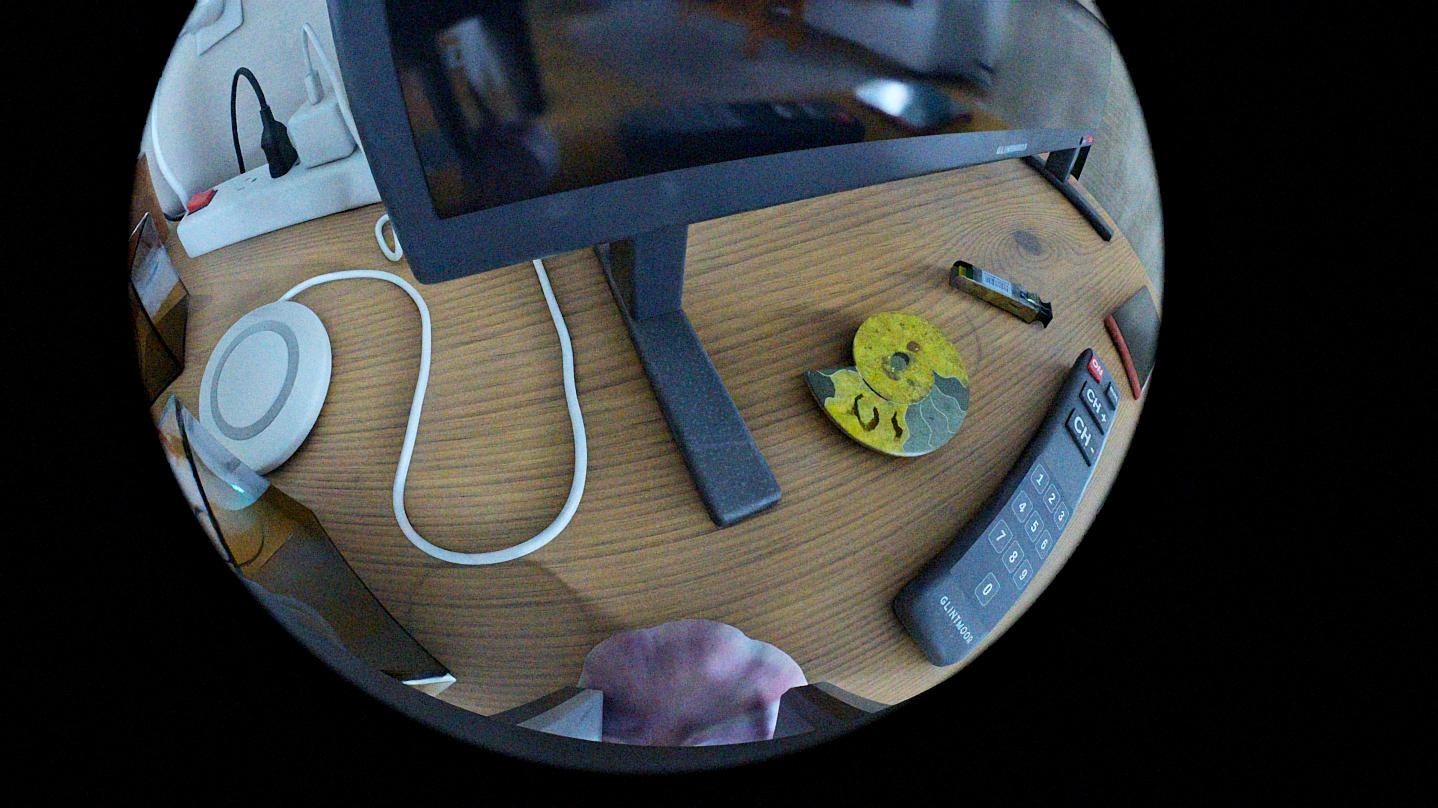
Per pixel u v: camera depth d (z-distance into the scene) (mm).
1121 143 353
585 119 96
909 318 158
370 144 81
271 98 245
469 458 129
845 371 142
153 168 201
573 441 136
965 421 132
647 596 98
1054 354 148
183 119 202
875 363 144
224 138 243
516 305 179
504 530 112
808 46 101
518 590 97
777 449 133
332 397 139
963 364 140
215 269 190
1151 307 145
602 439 137
